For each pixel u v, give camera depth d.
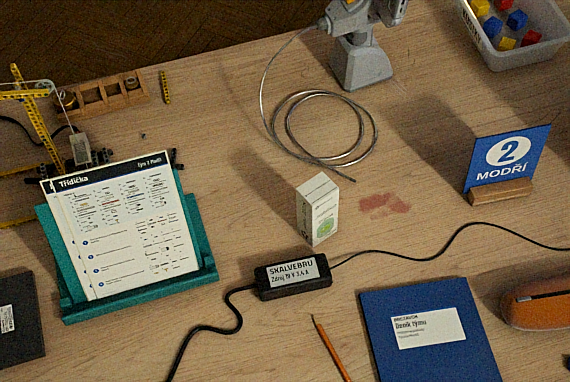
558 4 1.392
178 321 1.078
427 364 1.022
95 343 1.065
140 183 1.011
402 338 1.042
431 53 1.341
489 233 1.139
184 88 1.317
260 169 1.217
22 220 1.171
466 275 1.102
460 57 1.333
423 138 1.240
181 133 1.263
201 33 2.392
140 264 1.081
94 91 1.305
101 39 2.391
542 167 1.200
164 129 1.269
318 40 1.369
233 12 2.439
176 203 1.042
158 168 1.006
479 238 1.134
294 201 1.182
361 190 1.188
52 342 1.068
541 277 1.097
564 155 1.211
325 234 1.129
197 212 1.170
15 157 1.247
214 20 2.422
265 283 1.072
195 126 1.271
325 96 1.297
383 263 1.117
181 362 1.044
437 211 1.163
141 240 1.060
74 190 0.991
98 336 1.070
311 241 1.121
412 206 1.169
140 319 1.082
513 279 1.096
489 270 1.105
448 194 1.179
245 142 1.249
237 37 2.378
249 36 2.379
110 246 1.051
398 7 1.111
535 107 1.266
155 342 1.062
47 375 1.043
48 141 1.103
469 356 1.026
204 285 1.107
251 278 1.110
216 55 1.358
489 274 1.102
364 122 1.263
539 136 1.089
